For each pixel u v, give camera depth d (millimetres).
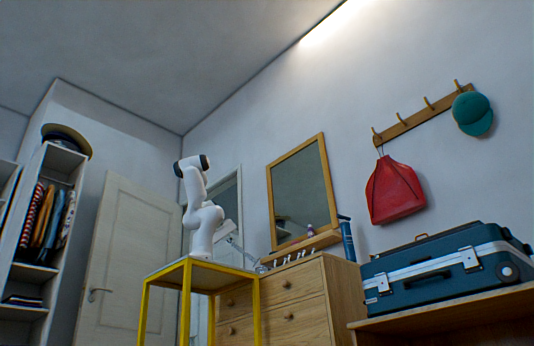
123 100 3933
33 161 2989
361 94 2624
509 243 1301
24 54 3389
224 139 3766
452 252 1341
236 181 3534
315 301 1764
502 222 1725
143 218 3409
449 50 2231
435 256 1379
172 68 3615
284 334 1831
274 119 3267
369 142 2433
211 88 3860
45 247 2559
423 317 1430
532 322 1499
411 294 1395
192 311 4727
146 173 3896
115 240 3083
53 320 2757
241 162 3413
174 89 3843
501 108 1900
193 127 4354
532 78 1841
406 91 2357
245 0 3070
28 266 2470
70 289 2925
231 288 2127
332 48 3021
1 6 2997
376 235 2170
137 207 3395
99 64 3528
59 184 2959
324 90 2920
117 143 3800
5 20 3100
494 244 1253
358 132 2528
